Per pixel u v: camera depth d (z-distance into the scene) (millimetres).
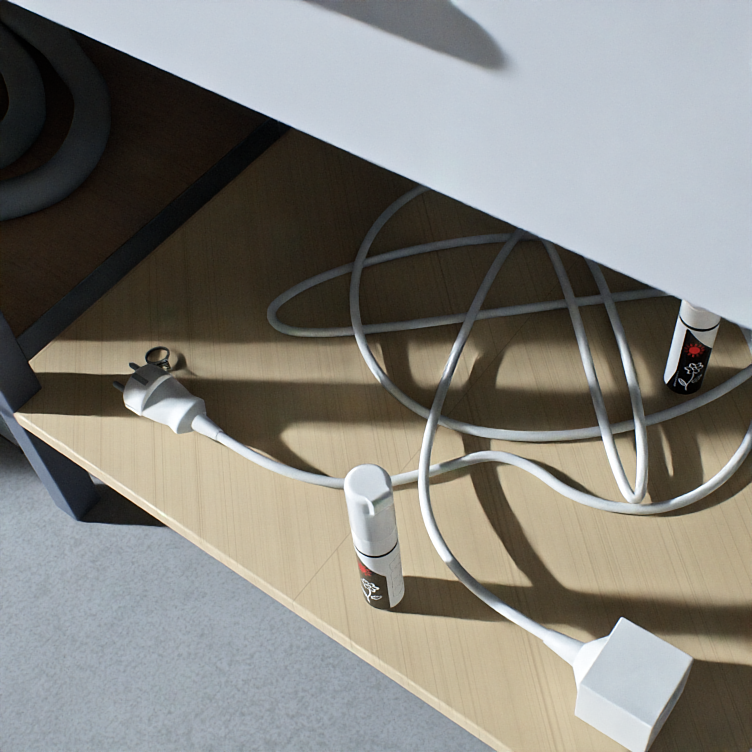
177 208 1029
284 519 744
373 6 273
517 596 695
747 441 744
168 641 879
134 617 894
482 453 754
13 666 876
